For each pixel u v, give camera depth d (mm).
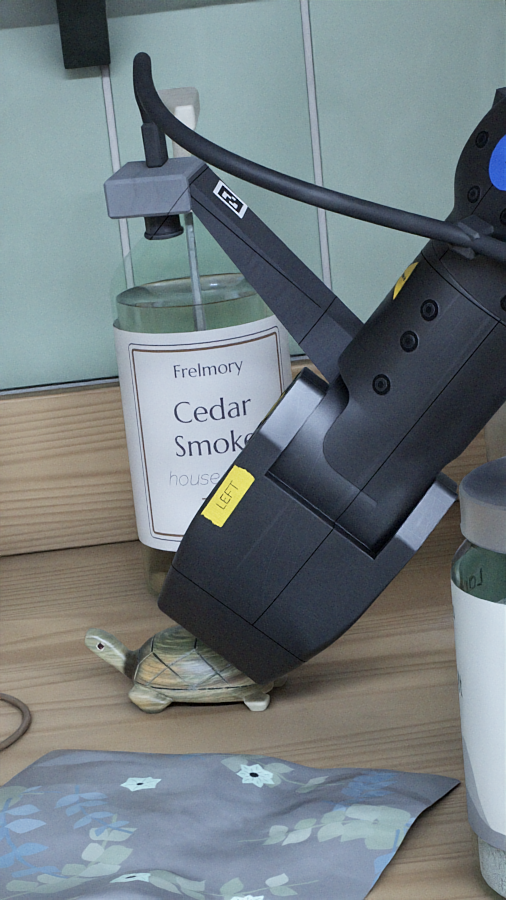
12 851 918
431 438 941
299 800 935
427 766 964
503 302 905
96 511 1318
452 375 923
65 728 1051
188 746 1014
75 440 1304
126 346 1166
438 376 924
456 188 915
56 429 1301
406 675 1070
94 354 1305
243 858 889
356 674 1079
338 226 1291
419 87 1269
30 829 928
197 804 933
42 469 1308
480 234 888
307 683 1074
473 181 903
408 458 945
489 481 809
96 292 1294
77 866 901
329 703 1046
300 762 983
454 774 953
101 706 1074
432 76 1268
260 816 930
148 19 1248
